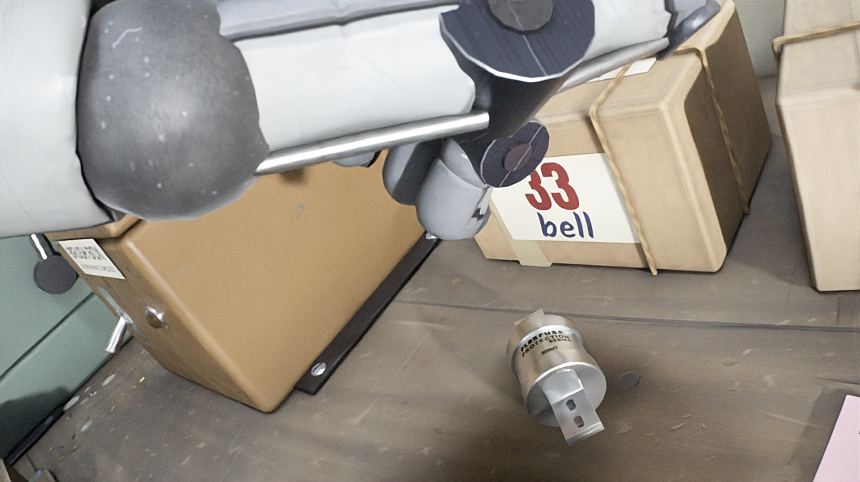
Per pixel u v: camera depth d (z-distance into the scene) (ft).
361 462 0.778
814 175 0.541
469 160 0.331
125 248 0.809
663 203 0.717
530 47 0.178
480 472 0.671
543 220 0.877
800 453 0.493
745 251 0.747
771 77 1.078
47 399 1.424
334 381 0.968
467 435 0.730
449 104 0.189
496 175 0.332
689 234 0.722
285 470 0.836
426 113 0.192
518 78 0.175
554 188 0.819
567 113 0.731
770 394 0.561
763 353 0.606
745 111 0.808
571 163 0.768
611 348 0.733
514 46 0.177
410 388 0.861
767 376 0.580
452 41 0.174
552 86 0.185
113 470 1.062
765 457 0.510
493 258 1.026
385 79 0.178
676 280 0.772
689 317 0.707
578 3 0.186
